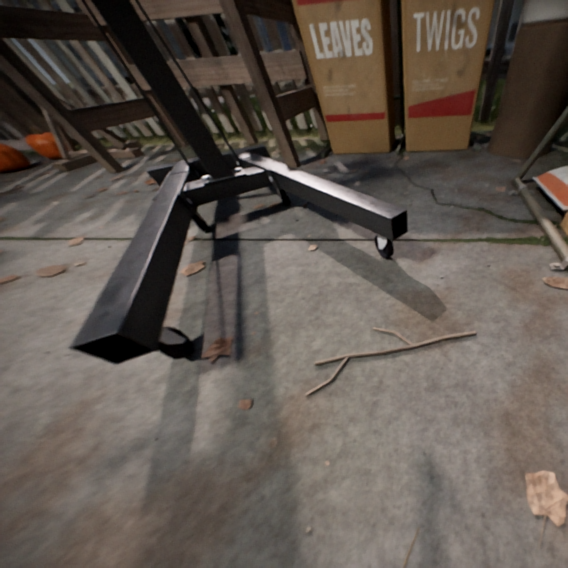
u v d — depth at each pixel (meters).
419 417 0.342
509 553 0.246
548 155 1.101
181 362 0.428
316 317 0.486
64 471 0.319
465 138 1.181
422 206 0.808
